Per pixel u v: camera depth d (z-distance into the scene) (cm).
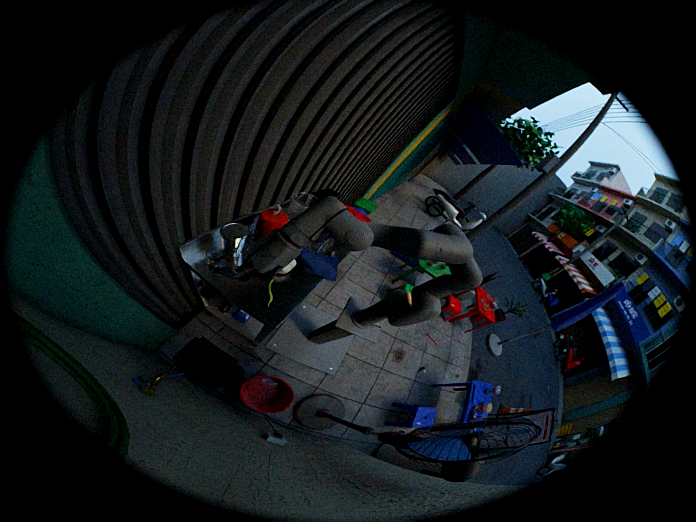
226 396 71.9
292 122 48.3
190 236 56.5
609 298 83.1
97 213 18.3
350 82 43.5
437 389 132.7
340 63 27.9
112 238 26.3
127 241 33.8
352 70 34.5
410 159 290.2
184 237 55.4
